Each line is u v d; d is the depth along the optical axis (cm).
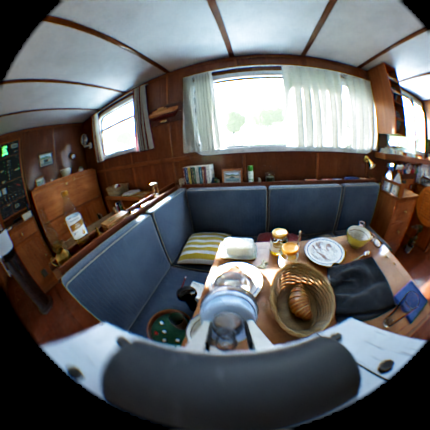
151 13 27.8
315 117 96.1
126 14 20.5
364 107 80.4
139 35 42.0
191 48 73.2
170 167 132.2
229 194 105.7
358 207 90.2
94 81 65.3
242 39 67.6
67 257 25.1
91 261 31.3
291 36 58.0
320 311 25.1
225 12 39.2
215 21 46.8
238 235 115.5
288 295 35.7
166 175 135.5
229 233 116.2
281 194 99.2
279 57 86.1
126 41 42.0
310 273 37.3
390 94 51.2
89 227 49.1
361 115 82.8
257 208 105.4
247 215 108.4
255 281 43.0
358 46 41.3
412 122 64.4
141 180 143.2
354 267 35.1
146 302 53.0
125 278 44.9
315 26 40.6
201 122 109.5
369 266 32.5
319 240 57.9
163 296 59.9
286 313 29.3
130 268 49.8
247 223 110.5
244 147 115.3
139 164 137.1
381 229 80.9
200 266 86.0
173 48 68.1
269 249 60.9
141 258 58.8
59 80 31.6
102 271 34.3
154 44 56.7
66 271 21.6
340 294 29.0
